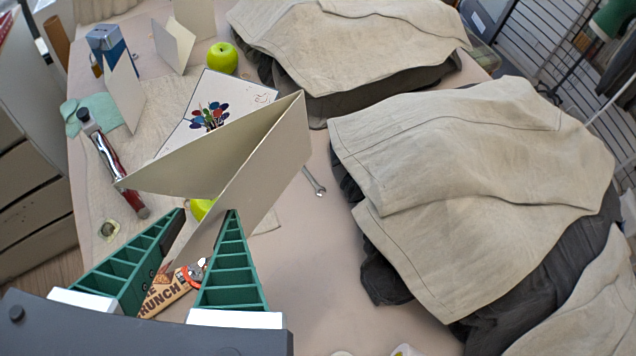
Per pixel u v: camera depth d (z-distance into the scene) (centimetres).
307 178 56.0
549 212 41.4
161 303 40.0
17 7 52.2
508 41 248.1
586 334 30.7
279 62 58.1
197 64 66.9
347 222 52.9
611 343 27.9
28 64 64.5
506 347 38.3
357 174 45.6
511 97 46.7
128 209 47.6
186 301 42.3
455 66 80.8
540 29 211.5
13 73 53.4
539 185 42.7
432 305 38.1
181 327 6.0
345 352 41.5
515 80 54.6
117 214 46.7
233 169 20.5
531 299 35.6
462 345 44.6
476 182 36.3
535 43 220.4
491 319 36.7
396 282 45.6
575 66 177.8
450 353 43.7
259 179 16.8
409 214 40.1
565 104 227.4
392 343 43.7
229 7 81.0
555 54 216.4
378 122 46.7
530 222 39.8
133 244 11.4
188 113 58.0
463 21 267.6
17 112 54.9
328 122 53.7
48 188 77.5
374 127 46.6
